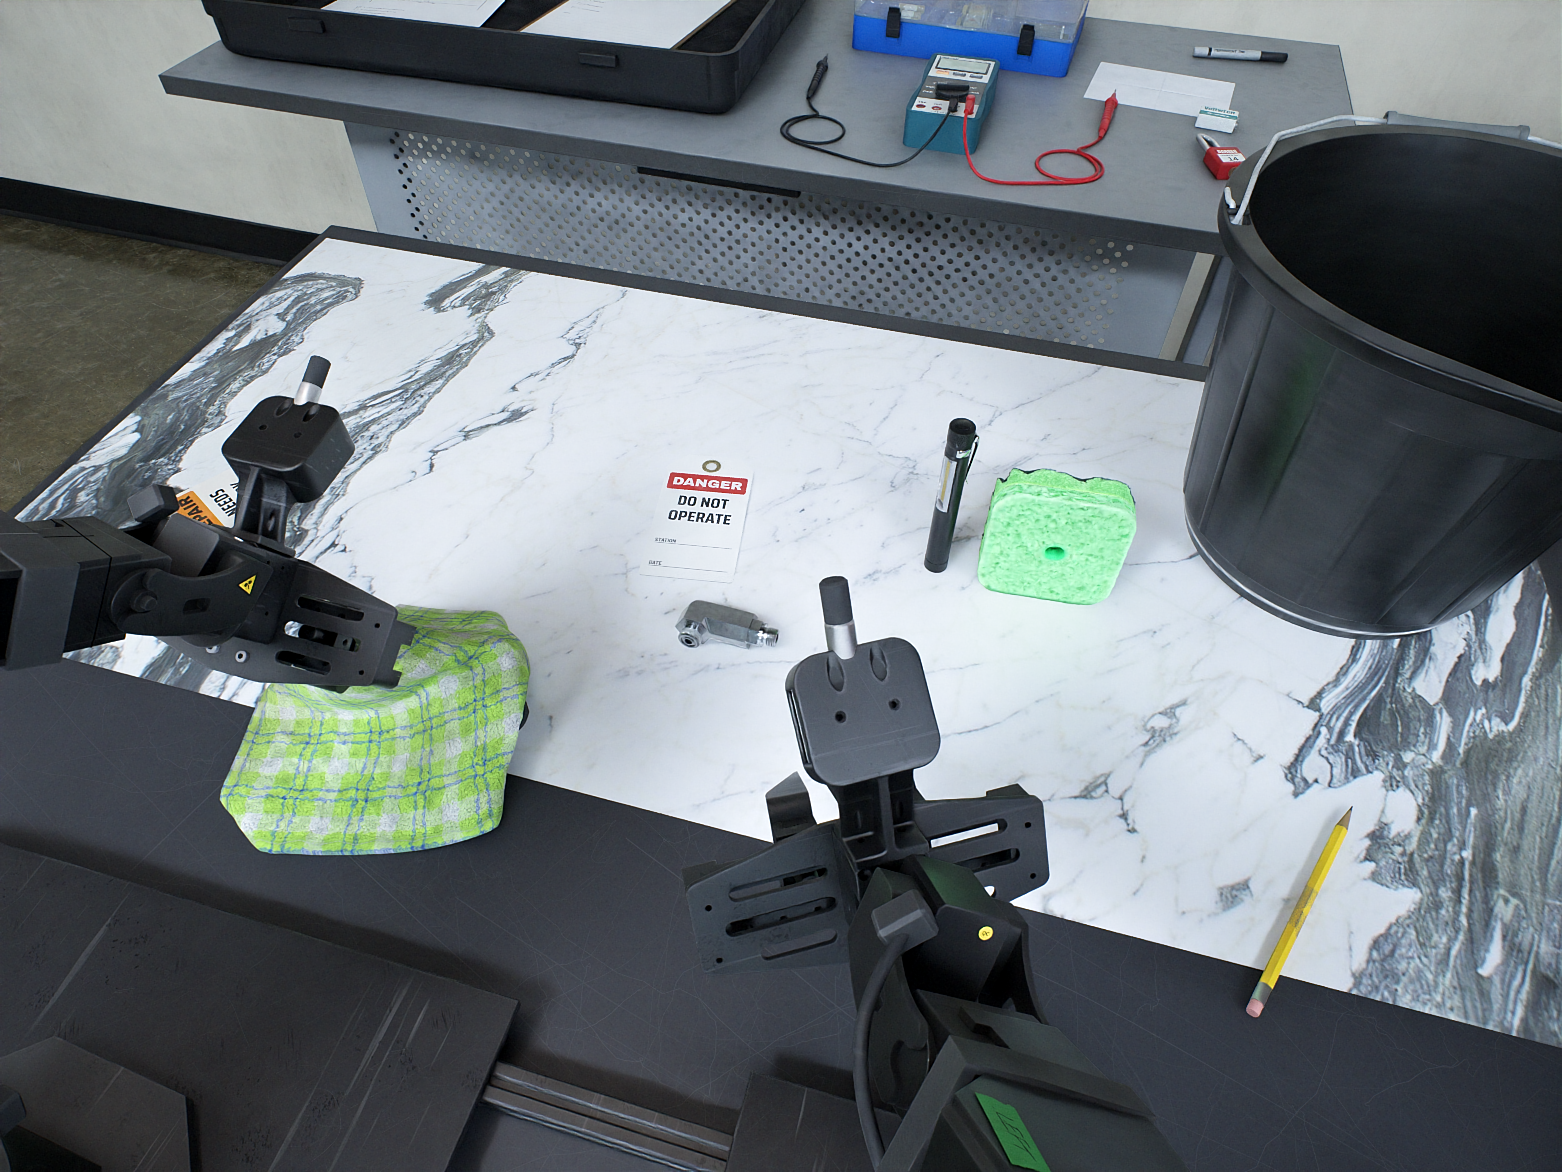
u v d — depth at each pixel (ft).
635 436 2.932
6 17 6.916
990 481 2.813
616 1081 1.765
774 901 1.286
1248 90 4.271
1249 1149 1.701
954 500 2.382
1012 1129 0.757
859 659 1.145
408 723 2.204
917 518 2.712
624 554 2.614
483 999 1.774
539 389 3.078
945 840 2.076
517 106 4.111
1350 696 2.328
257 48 4.325
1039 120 4.059
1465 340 2.557
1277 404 2.099
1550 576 2.591
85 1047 1.716
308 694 2.165
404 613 2.420
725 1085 1.762
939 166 3.785
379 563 2.587
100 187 7.831
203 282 7.659
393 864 2.036
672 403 3.037
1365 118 2.421
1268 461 2.196
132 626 1.321
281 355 3.185
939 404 3.043
